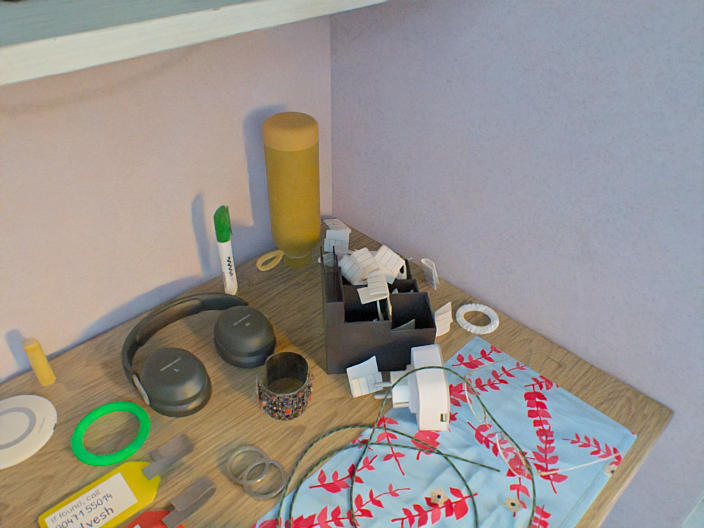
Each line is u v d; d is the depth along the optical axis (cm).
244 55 67.5
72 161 58.6
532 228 64.9
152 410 59.9
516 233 66.9
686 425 61.2
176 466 54.6
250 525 50.0
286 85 74.1
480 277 74.3
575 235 61.1
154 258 71.6
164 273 73.8
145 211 67.5
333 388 62.6
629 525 73.8
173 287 76.0
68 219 61.1
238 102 69.9
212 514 50.7
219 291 75.9
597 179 56.5
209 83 65.8
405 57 67.7
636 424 59.2
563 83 54.8
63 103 55.3
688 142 49.0
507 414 59.8
